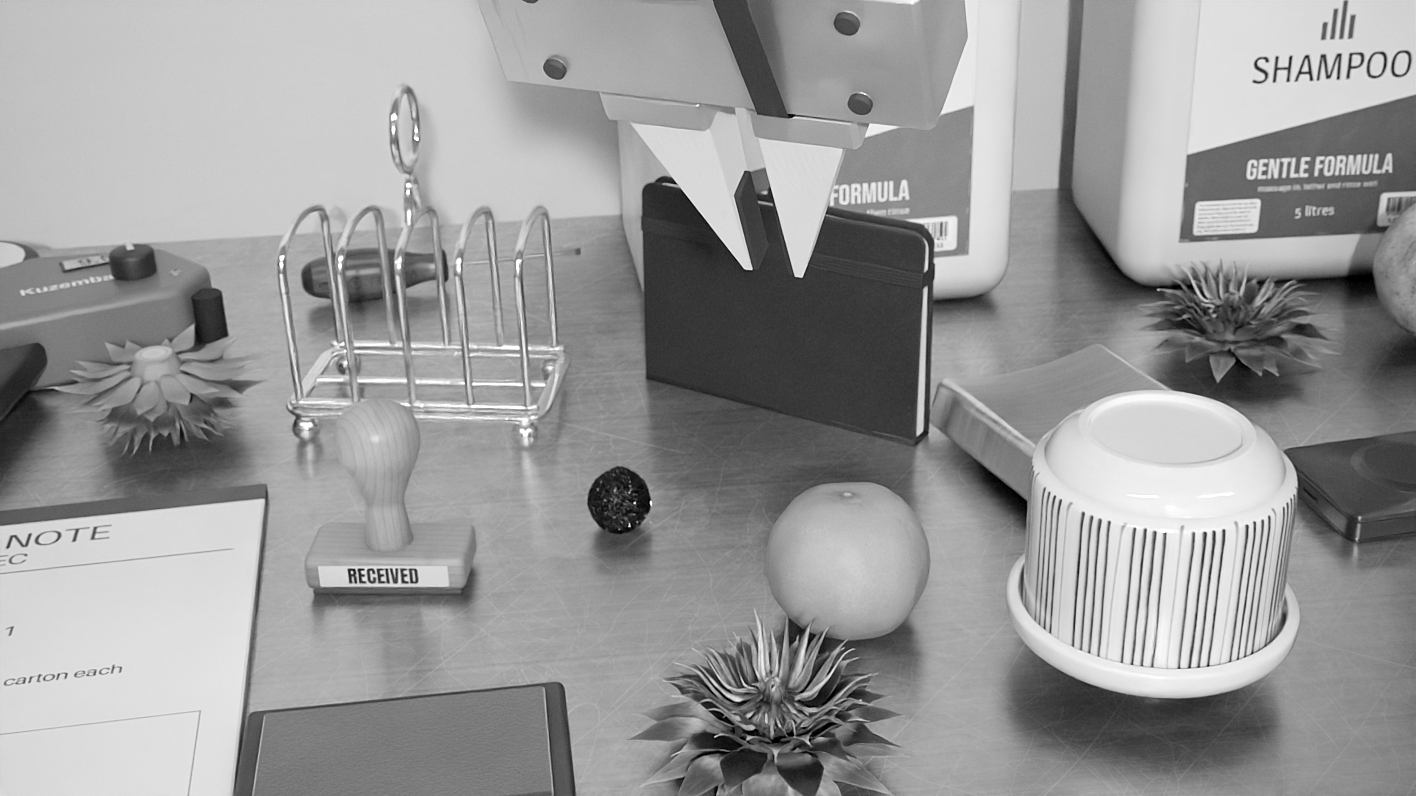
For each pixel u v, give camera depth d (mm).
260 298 966
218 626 672
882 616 641
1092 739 605
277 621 683
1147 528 574
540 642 666
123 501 759
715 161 490
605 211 1080
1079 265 975
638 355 888
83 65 1013
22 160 1033
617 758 603
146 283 884
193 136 1037
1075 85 1074
